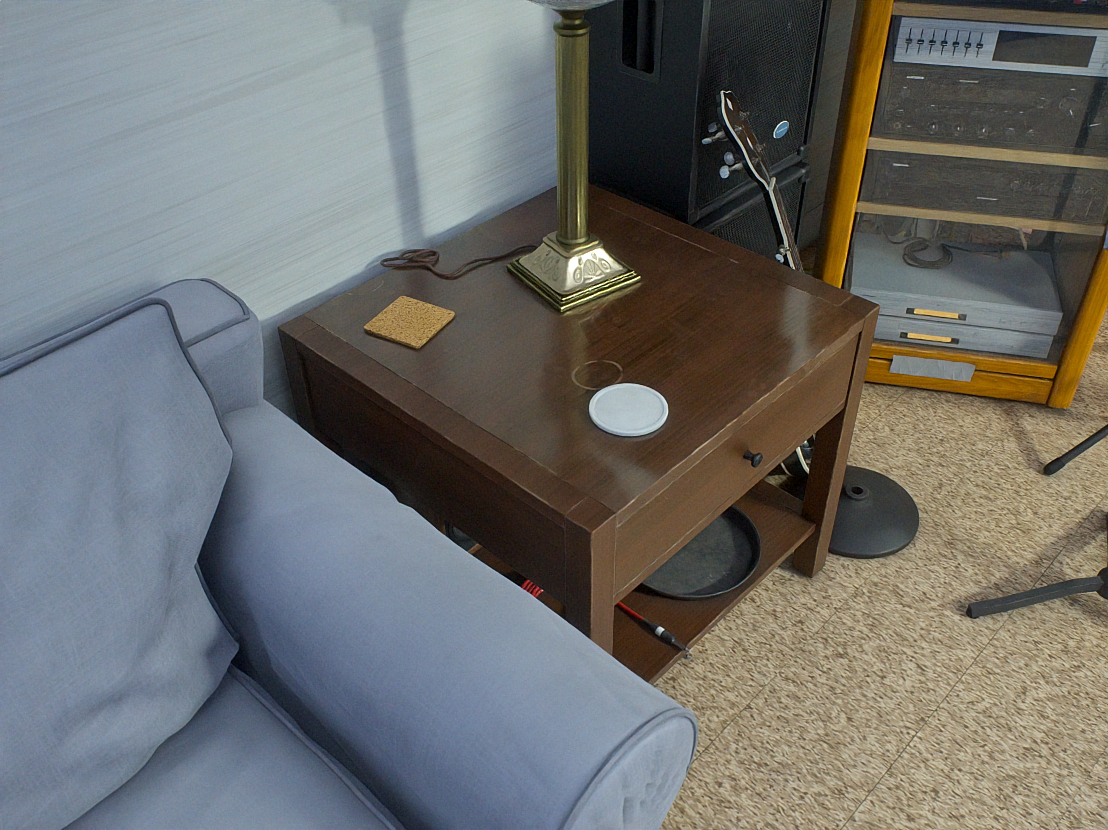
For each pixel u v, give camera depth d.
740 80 1.804
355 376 1.481
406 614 1.137
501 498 1.363
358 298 1.635
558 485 1.304
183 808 1.103
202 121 1.400
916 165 2.061
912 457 2.199
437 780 1.076
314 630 1.174
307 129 1.527
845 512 2.019
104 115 1.300
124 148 1.337
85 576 1.040
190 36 1.337
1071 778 1.627
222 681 1.273
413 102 1.650
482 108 1.765
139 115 1.333
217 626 1.231
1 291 1.301
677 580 1.758
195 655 1.193
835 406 1.652
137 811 1.098
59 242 1.328
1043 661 1.797
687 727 1.079
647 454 1.345
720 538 1.831
